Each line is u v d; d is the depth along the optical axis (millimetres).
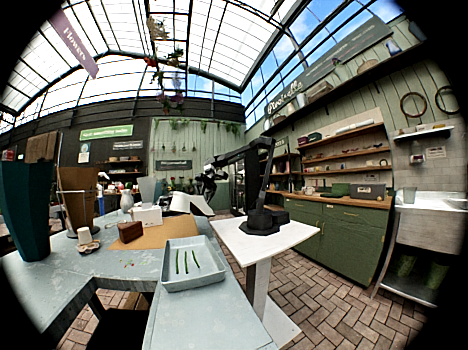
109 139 2737
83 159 2378
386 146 635
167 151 3383
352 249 714
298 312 578
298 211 1446
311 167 1707
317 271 995
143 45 2437
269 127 2575
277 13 1275
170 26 1900
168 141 3421
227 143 4056
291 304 676
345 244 792
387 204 481
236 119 4296
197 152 3721
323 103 1308
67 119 1921
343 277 757
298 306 635
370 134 834
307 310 570
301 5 858
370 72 532
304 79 1567
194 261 279
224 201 3982
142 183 1142
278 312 618
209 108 3959
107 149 2724
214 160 595
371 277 470
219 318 122
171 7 1273
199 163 3738
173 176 3469
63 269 101
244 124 4288
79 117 2262
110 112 2758
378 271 590
